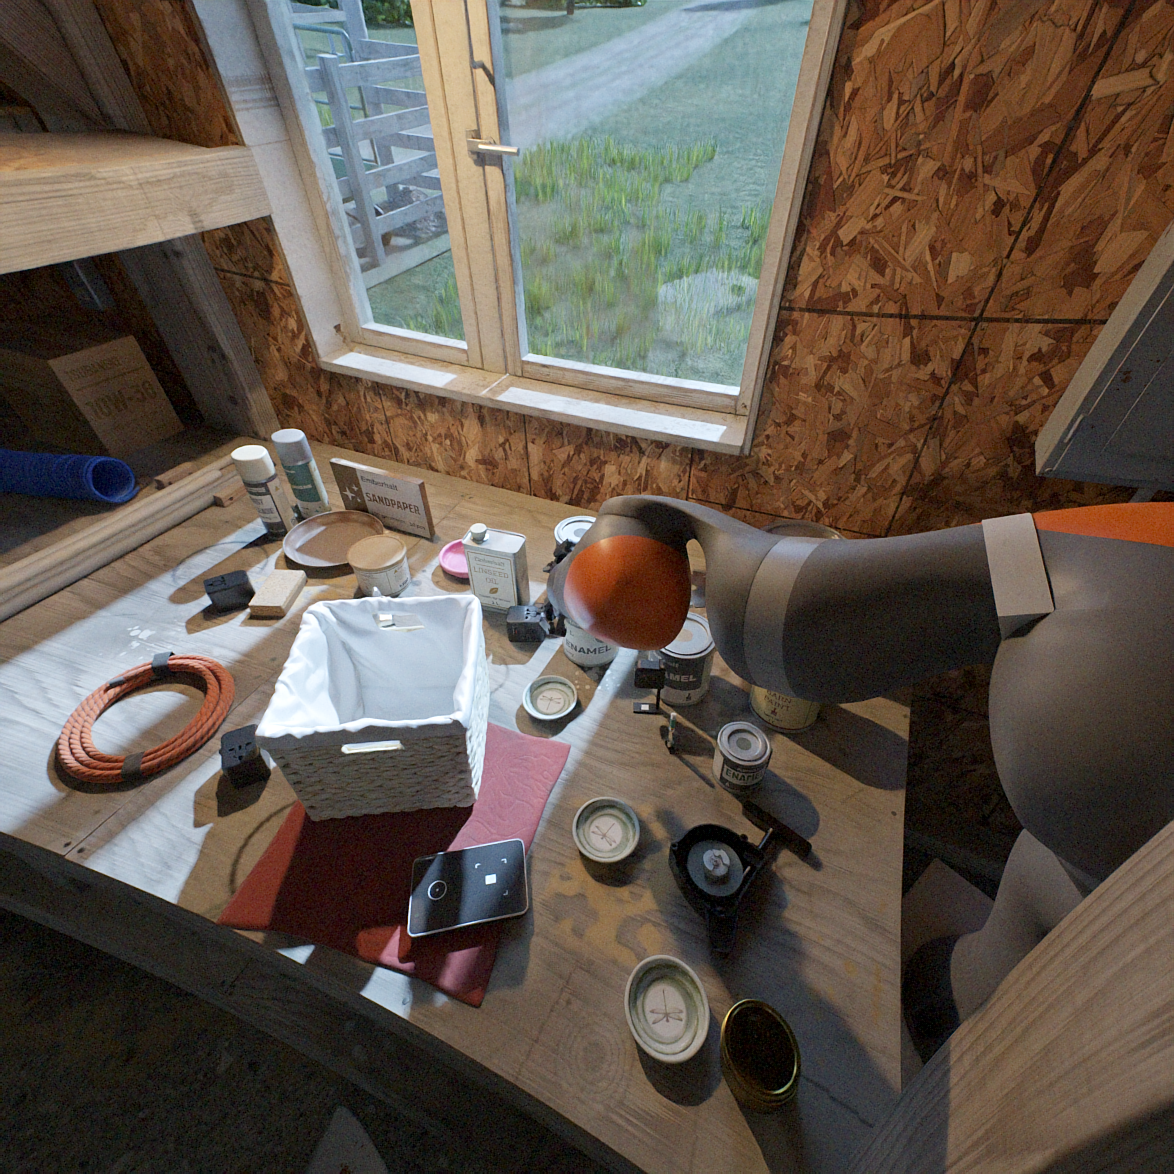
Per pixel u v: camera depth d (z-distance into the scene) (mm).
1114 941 331
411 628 1064
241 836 970
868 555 487
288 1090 1616
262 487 1410
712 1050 773
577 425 1452
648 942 849
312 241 1558
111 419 1712
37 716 1145
